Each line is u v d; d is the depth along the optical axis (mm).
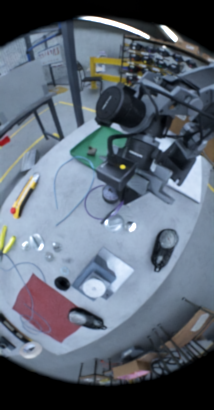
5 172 1385
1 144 1539
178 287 941
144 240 326
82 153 410
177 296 900
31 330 194
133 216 347
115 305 264
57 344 179
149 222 341
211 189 1310
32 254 308
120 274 285
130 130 165
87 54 2305
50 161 406
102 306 263
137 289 280
